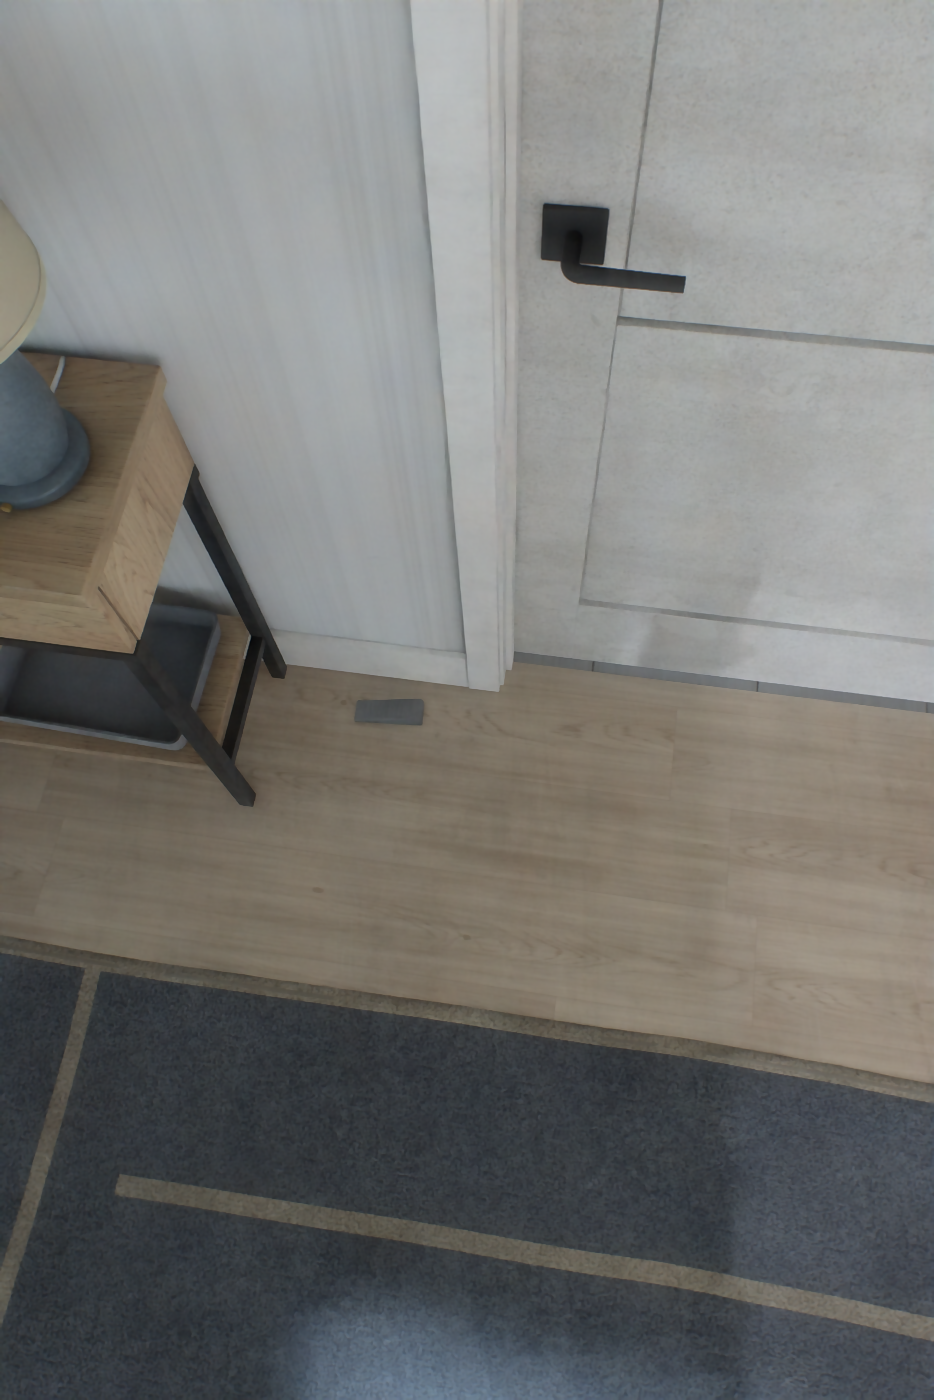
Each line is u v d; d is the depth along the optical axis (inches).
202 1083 63.97
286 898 68.59
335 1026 65.04
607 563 62.27
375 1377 57.49
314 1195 61.26
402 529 56.65
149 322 44.20
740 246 39.45
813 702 72.89
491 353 41.85
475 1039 64.44
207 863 69.73
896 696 71.98
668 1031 64.43
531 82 34.19
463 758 72.11
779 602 63.40
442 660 70.58
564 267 38.57
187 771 72.42
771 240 38.98
